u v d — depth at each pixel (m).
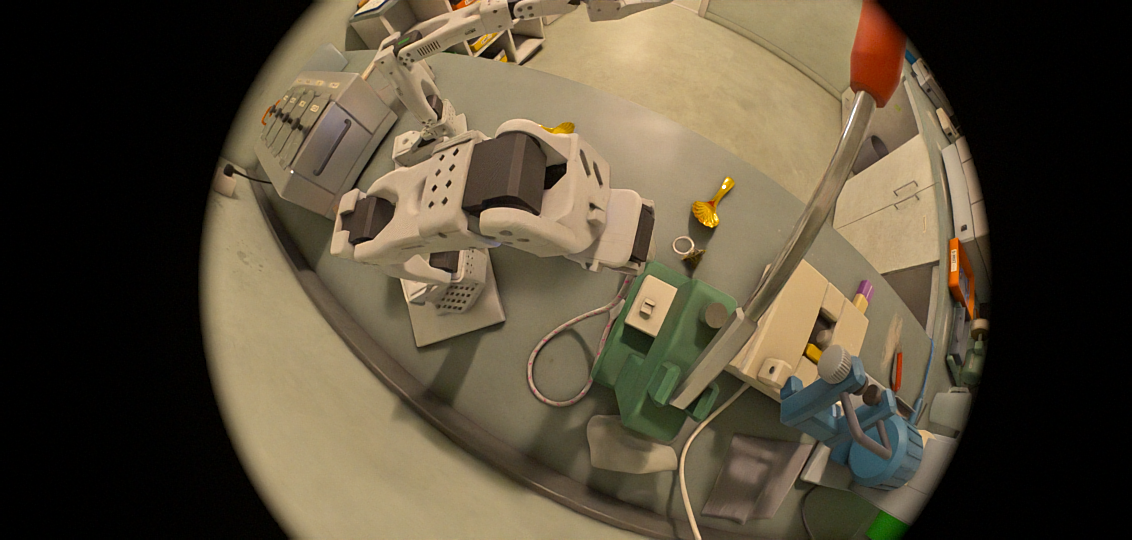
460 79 0.464
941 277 0.415
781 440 0.372
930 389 0.360
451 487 0.240
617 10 0.207
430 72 0.440
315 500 0.099
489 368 0.395
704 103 1.441
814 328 0.325
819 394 0.206
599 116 0.443
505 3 0.175
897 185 0.735
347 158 0.379
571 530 0.268
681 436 0.379
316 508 0.093
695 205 0.411
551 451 0.379
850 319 0.309
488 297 0.394
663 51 1.503
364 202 0.155
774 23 1.257
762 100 1.453
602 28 1.541
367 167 0.444
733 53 1.514
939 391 0.355
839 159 0.093
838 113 1.463
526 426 0.384
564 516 0.291
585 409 0.387
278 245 0.367
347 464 0.164
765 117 1.434
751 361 0.307
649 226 0.177
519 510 0.265
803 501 0.339
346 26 0.507
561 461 0.377
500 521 0.230
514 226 0.105
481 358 0.397
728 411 0.382
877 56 0.053
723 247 0.413
